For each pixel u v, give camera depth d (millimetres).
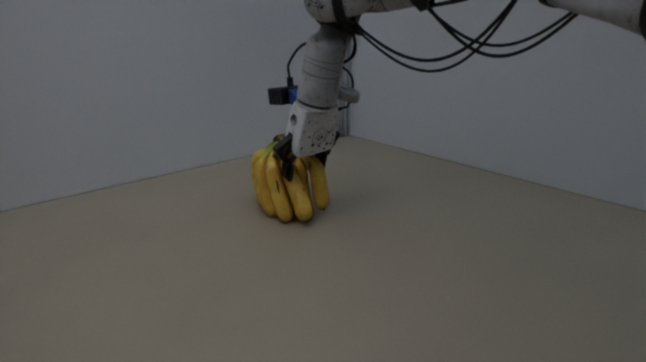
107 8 854
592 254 616
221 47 1052
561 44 806
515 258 610
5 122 797
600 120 784
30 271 607
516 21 866
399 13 1123
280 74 1204
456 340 446
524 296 519
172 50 971
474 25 948
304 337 456
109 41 875
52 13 795
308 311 500
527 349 431
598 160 806
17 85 792
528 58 866
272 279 570
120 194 919
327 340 450
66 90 849
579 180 846
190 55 1004
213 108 1090
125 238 705
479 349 432
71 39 828
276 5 1124
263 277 576
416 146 1202
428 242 665
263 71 1161
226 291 545
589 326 463
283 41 1176
